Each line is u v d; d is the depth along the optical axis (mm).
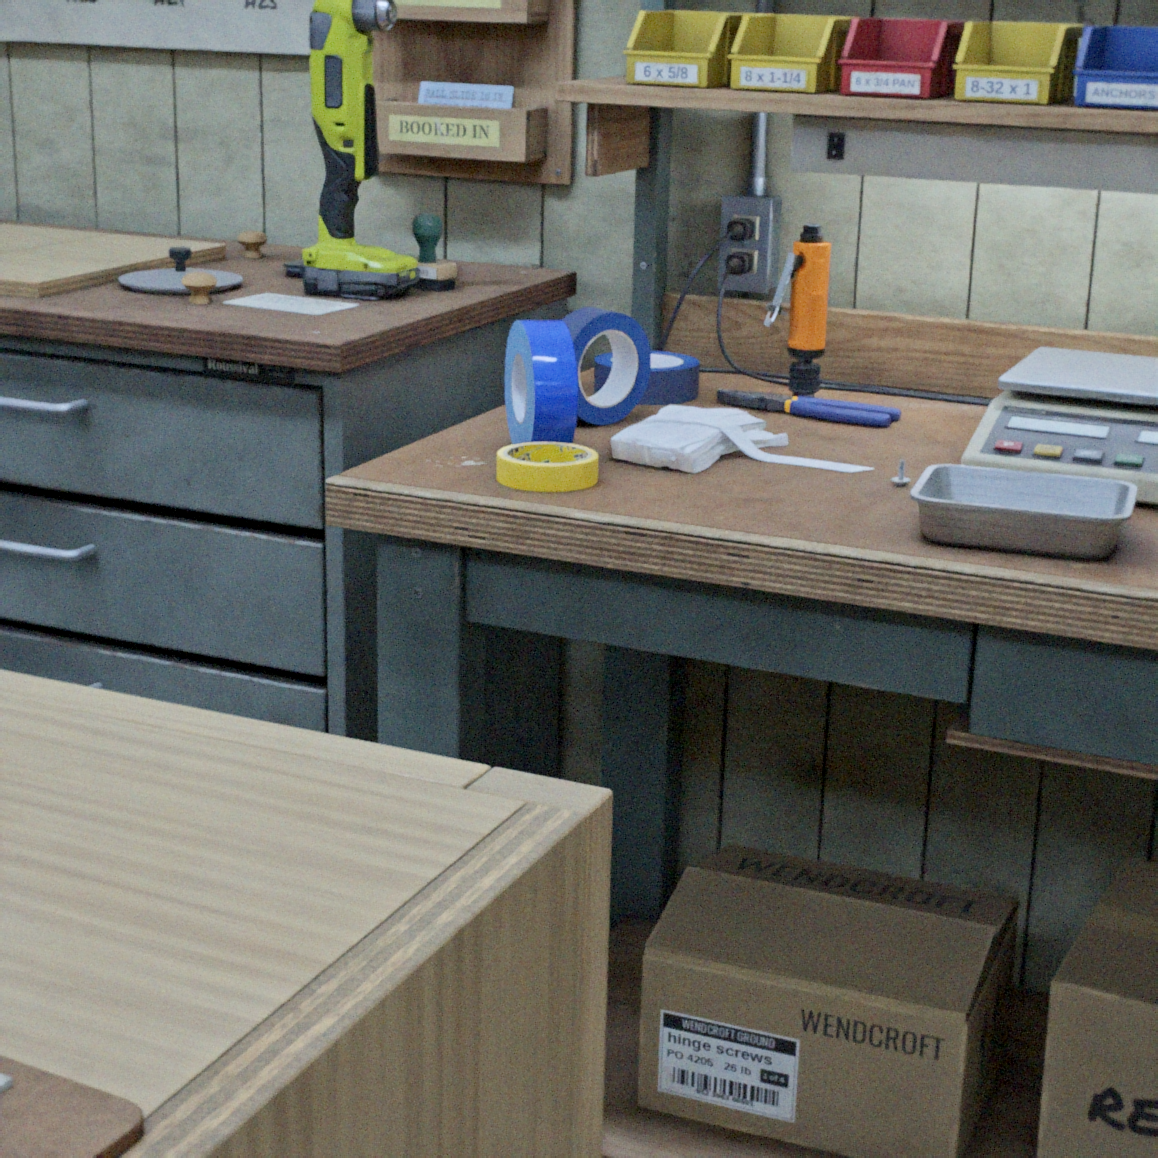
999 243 2272
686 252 2427
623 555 1748
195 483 2100
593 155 2208
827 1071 2034
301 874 508
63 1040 428
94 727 600
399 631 1913
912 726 2471
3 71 2765
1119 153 2001
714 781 2604
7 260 2306
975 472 1776
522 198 2498
